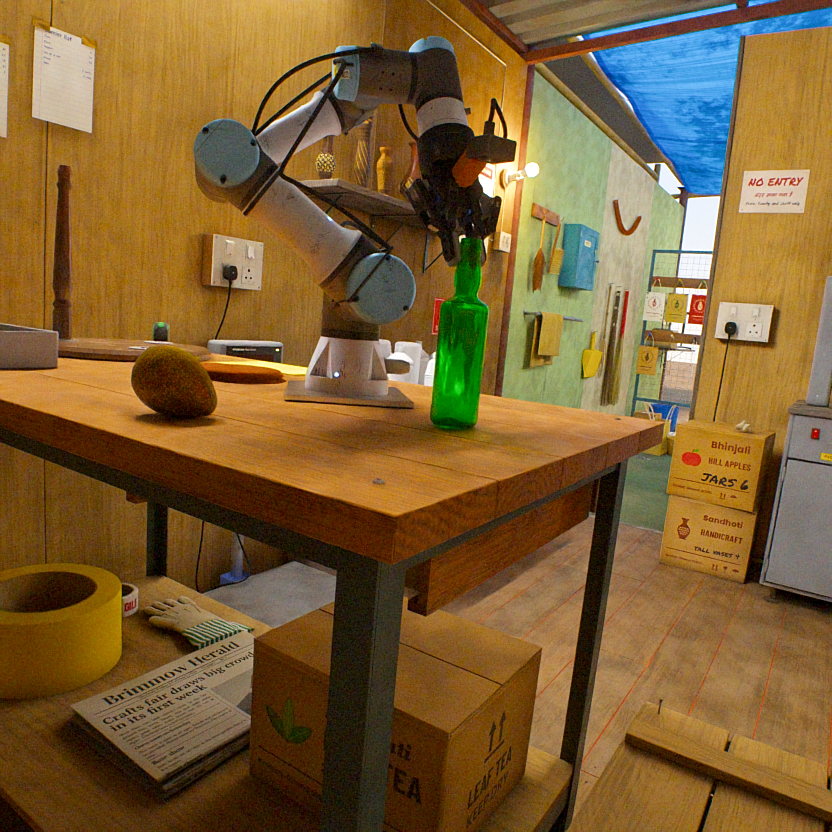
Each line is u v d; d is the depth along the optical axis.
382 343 2.309
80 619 1.203
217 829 0.918
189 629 1.445
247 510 0.506
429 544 0.467
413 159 2.430
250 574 2.119
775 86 2.706
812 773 0.878
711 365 2.957
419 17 2.520
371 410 0.888
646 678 1.788
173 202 1.769
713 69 3.747
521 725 1.036
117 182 1.626
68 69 1.475
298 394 0.909
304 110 0.874
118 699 1.152
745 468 2.526
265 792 1.002
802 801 0.798
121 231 1.658
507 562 0.819
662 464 4.968
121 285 1.684
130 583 1.702
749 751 0.921
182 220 1.803
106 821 0.909
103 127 1.571
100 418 0.664
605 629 2.075
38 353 1.026
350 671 0.514
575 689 1.121
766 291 2.802
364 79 0.783
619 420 1.014
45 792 0.950
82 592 1.383
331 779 0.537
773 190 2.749
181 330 1.860
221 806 0.963
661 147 5.243
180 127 1.747
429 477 0.537
